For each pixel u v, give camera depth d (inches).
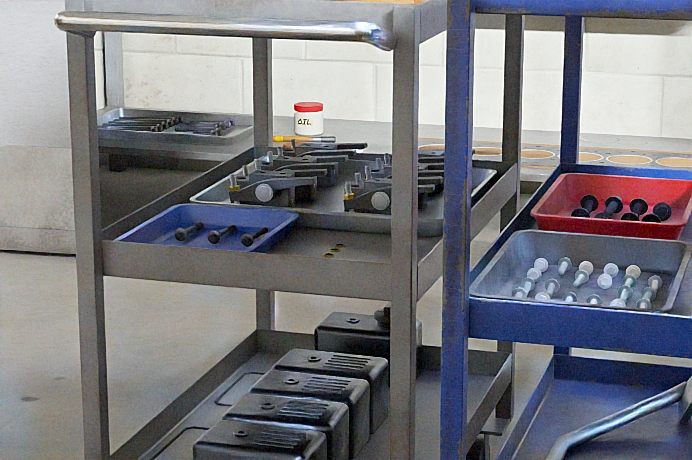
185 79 188.86
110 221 167.73
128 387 119.14
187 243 82.37
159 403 115.91
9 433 110.33
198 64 187.95
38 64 149.24
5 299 140.76
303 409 82.92
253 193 86.84
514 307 67.55
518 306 67.49
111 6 74.14
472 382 97.13
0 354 126.44
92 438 78.86
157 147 165.67
